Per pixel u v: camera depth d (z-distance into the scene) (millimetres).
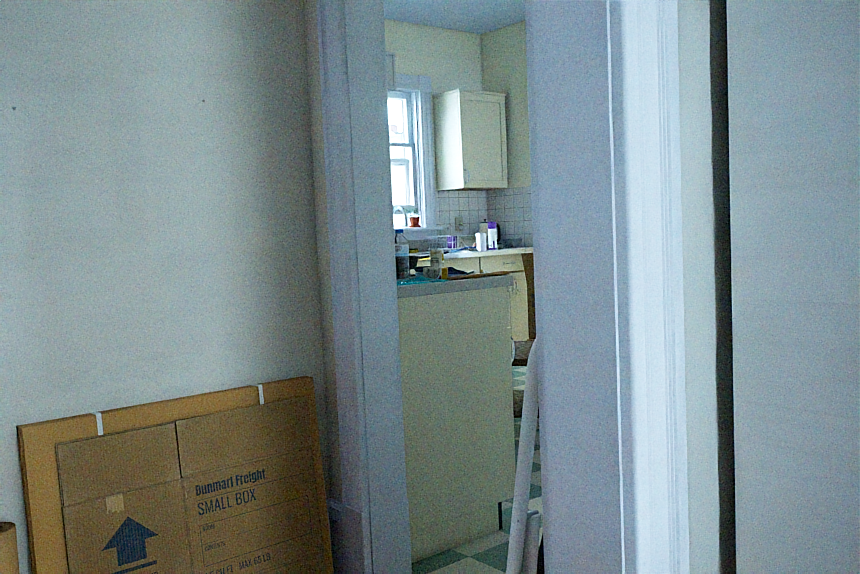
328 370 2444
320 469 2376
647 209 987
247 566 2188
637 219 967
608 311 986
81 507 1938
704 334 1108
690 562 1100
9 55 1884
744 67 1054
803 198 1007
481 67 6680
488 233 5973
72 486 1930
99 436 1981
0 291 1885
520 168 6426
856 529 989
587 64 981
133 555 2002
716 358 1129
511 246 6135
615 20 950
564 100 1014
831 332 994
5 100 1881
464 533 2729
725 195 1133
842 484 998
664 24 998
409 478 2568
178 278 2162
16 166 1900
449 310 2659
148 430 2053
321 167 2383
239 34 2257
